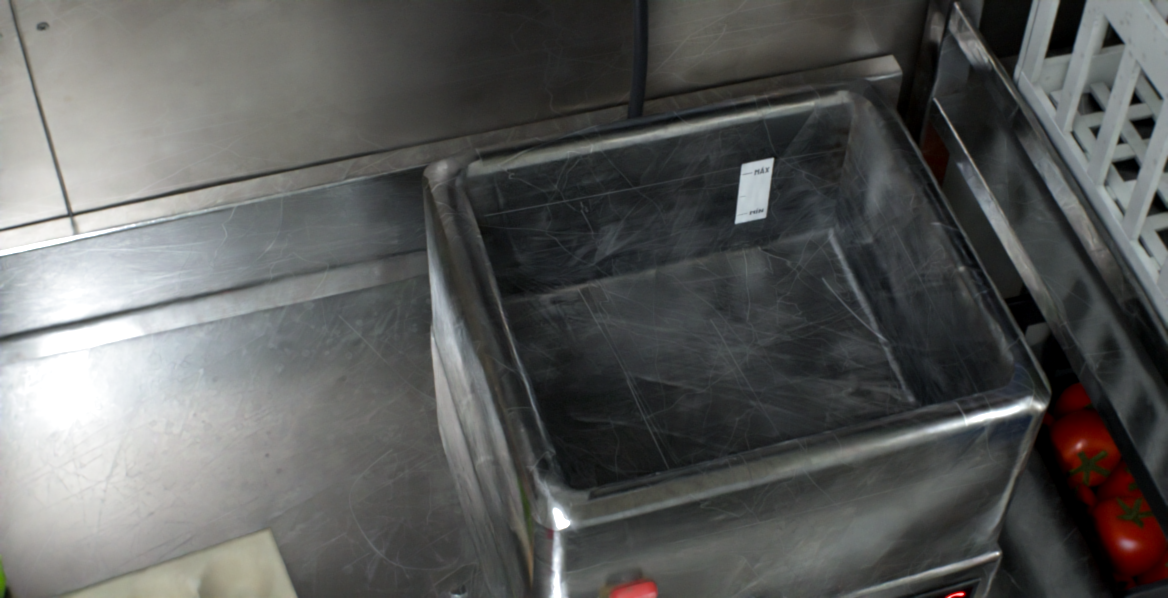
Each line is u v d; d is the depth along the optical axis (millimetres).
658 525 864
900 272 1024
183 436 1195
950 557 987
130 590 1088
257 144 1194
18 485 1165
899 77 1297
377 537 1147
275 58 1141
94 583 1118
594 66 1231
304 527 1151
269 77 1152
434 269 1020
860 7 1262
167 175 1191
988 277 948
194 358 1239
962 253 955
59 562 1127
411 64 1180
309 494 1168
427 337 1255
